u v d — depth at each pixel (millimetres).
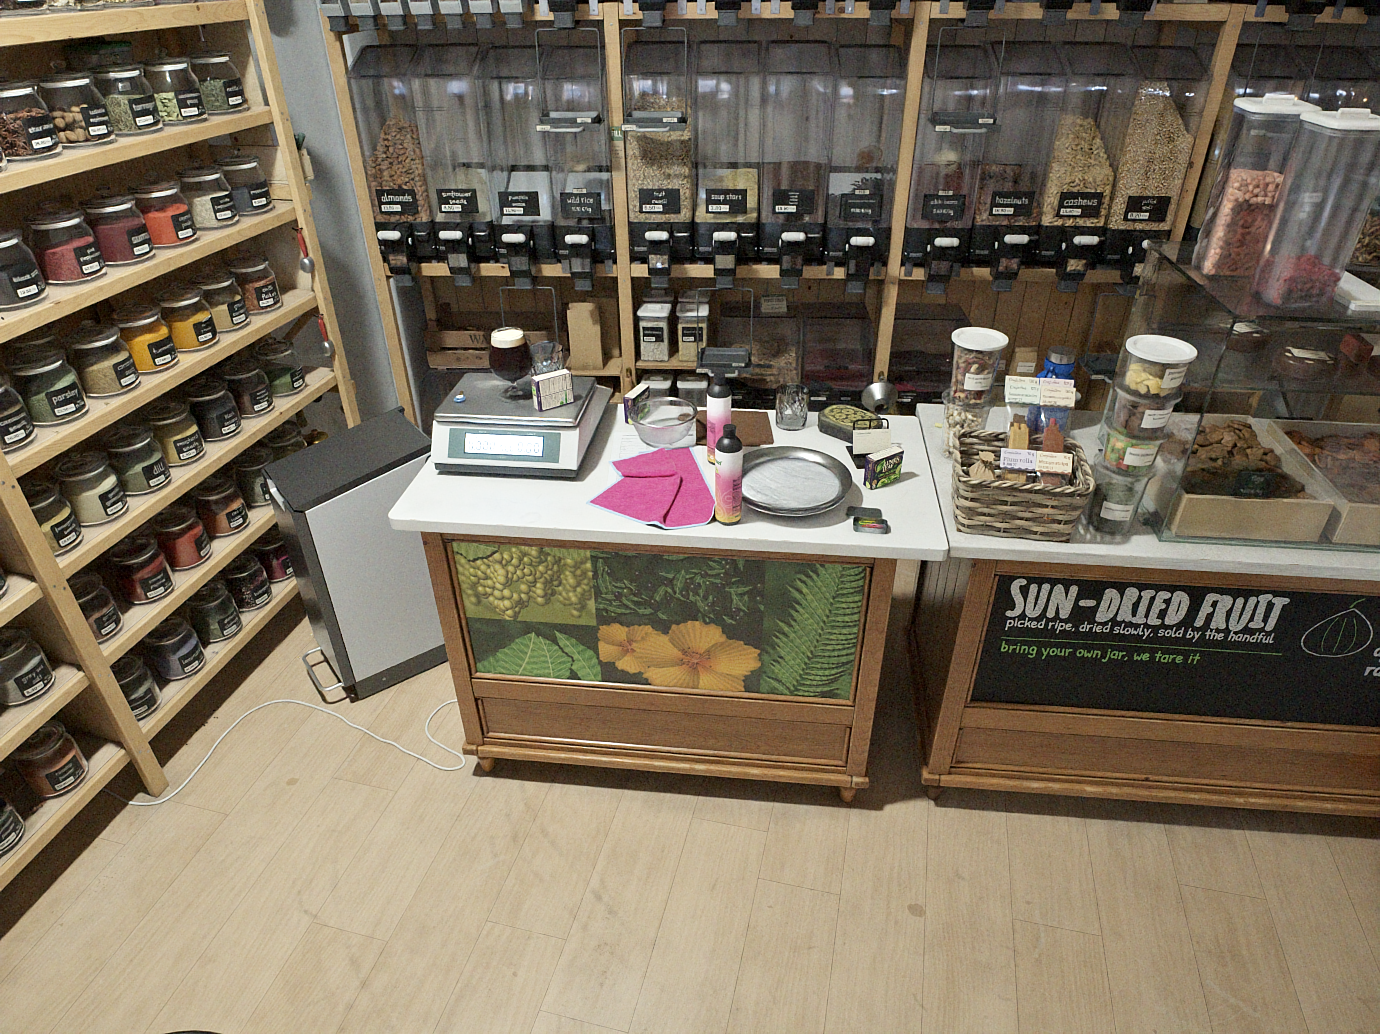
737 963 1838
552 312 3487
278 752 2339
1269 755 1978
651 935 1893
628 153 2715
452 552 1882
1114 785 2068
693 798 2203
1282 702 1889
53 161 1754
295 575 2462
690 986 1797
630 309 3011
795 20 2414
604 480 1904
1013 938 1876
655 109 2851
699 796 2208
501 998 1778
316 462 2273
